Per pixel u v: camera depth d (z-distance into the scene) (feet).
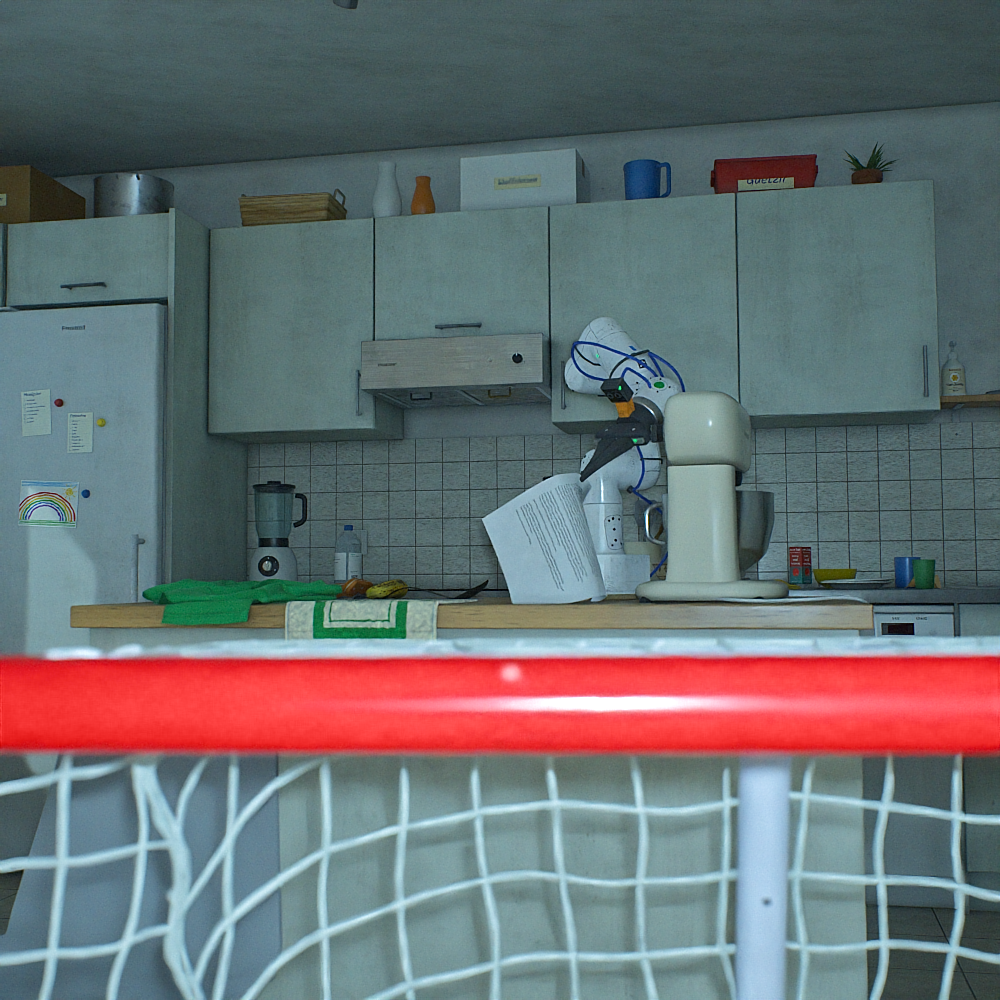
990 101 13.658
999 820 3.174
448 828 6.679
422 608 6.657
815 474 13.808
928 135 13.804
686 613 6.384
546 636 6.633
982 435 13.470
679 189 14.344
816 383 12.766
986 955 3.242
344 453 14.963
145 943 5.451
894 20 11.641
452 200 14.903
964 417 13.544
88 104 13.573
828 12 11.466
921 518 13.548
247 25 11.656
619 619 6.453
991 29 11.847
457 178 14.907
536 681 2.039
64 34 11.823
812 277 12.839
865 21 11.658
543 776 6.590
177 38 11.927
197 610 6.912
